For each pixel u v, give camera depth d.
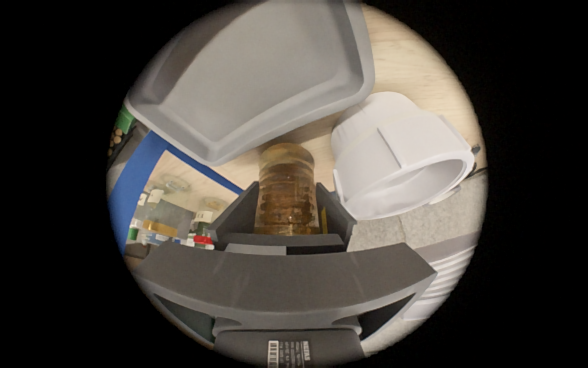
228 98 0.094
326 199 0.089
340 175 0.100
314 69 0.080
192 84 0.076
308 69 0.080
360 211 0.142
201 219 0.238
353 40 0.050
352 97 0.080
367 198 0.156
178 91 0.078
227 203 0.306
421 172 0.120
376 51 0.065
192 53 0.056
